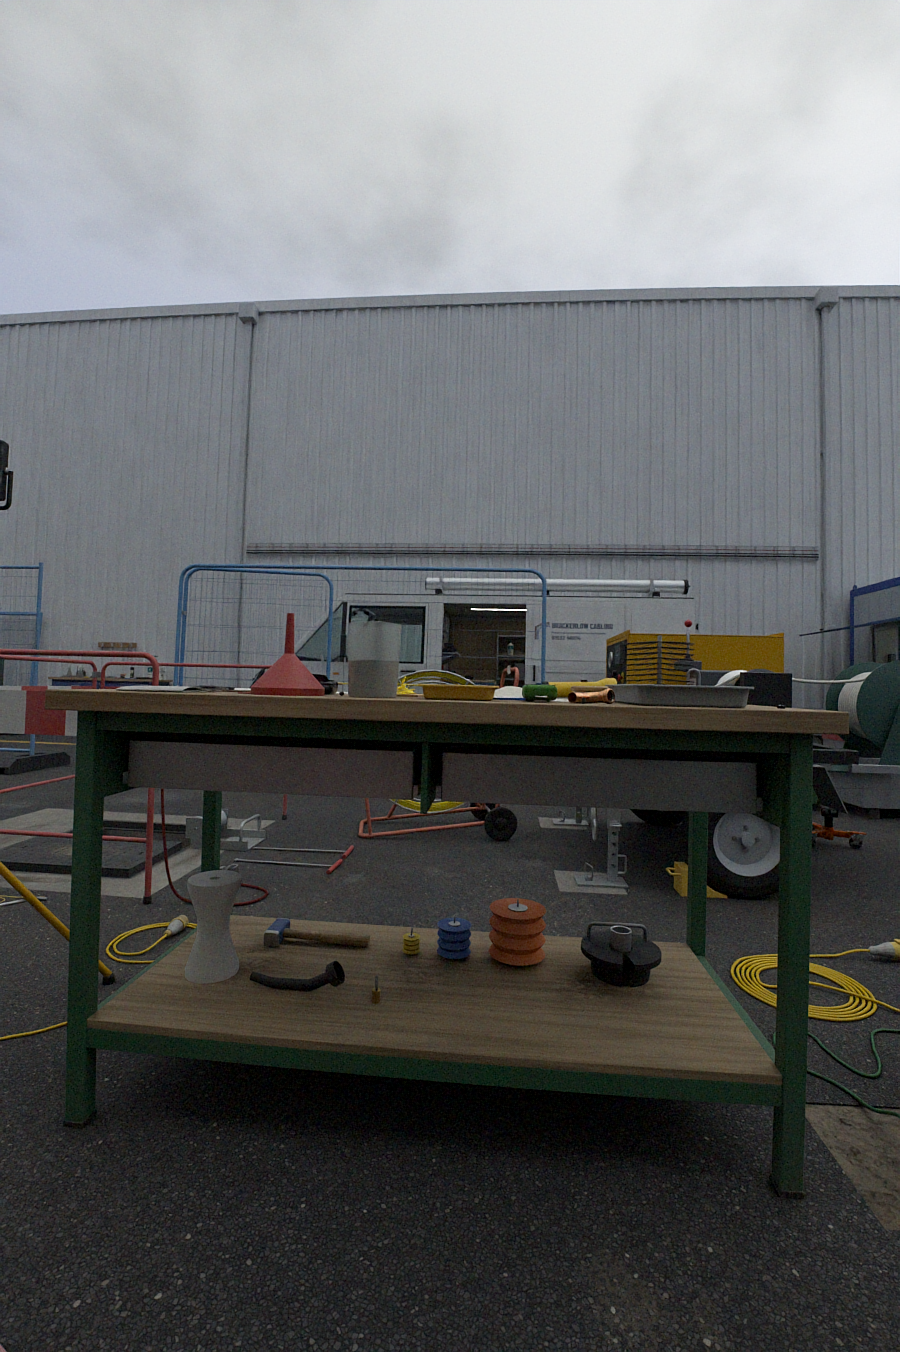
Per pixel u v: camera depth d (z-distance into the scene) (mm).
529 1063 1078
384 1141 1143
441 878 2749
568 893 2588
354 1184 1039
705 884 1563
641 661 3332
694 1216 985
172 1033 1139
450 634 8559
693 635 3312
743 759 1184
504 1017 1213
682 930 2208
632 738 1082
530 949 1412
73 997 1154
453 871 2858
